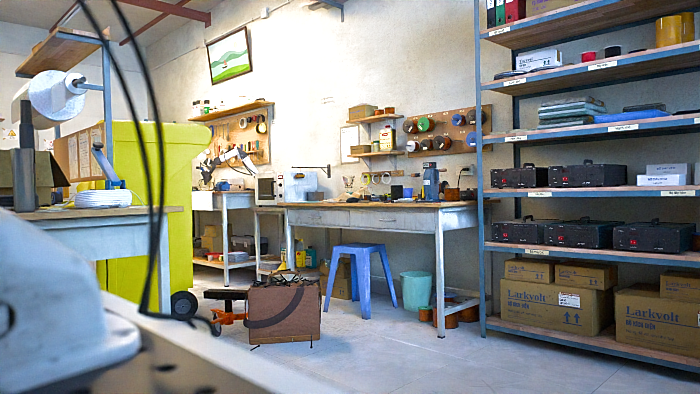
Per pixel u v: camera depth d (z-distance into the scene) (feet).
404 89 11.618
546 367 7.148
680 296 6.674
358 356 7.832
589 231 7.314
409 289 10.527
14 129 19.250
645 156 7.975
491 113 9.945
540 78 7.714
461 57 10.448
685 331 6.563
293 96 14.768
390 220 9.275
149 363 1.004
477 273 10.336
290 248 11.920
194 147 10.364
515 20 8.239
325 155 13.783
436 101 10.958
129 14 18.634
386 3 11.941
